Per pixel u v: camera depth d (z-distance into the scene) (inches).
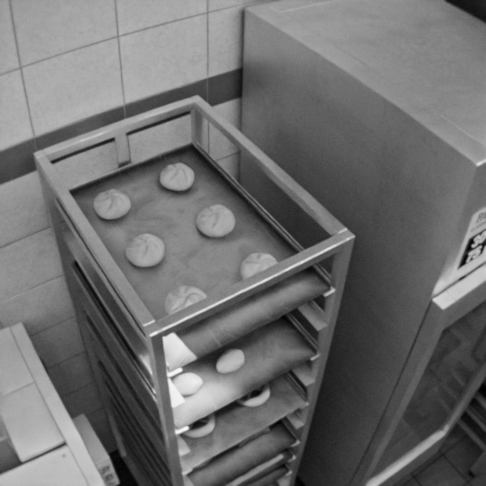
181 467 58.29
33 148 57.34
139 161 62.99
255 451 72.28
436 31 58.12
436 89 49.36
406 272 54.55
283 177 53.25
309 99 57.10
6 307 68.14
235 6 60.20
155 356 43.09
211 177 62.44
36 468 54.69
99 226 57.17
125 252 54.87
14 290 67.31
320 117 56.78
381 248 56.56
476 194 45.00
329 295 53.55
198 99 61.97
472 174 42.84
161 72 60.49
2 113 52.82
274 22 57.36
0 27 47.24
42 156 55.07
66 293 72.59
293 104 59.75
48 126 56.80
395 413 65.44
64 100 56.02
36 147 57.59
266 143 67.34
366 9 60.93
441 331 55.72
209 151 71.56
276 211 71.49
